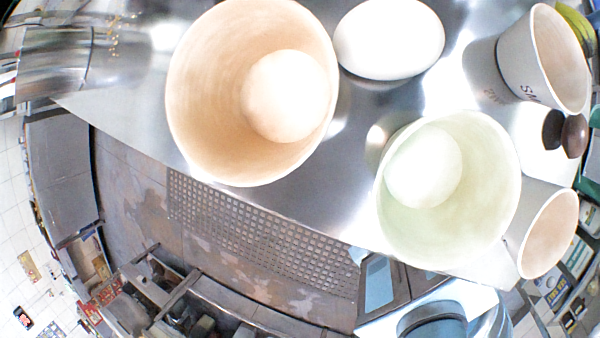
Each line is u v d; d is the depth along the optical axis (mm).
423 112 108
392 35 66
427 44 65
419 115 109
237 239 1287
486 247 72
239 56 103
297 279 1286
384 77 87
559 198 71
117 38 136
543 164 91
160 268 1395
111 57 145
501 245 118
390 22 63
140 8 120
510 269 120
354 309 1273
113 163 1450
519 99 85
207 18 64
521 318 903
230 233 1292
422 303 430
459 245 86
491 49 81
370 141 121
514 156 58
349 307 1276
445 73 97
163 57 133
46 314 820
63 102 207
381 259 720
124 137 171
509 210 66
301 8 56
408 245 91
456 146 105
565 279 496
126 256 1941
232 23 74
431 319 380
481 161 87
